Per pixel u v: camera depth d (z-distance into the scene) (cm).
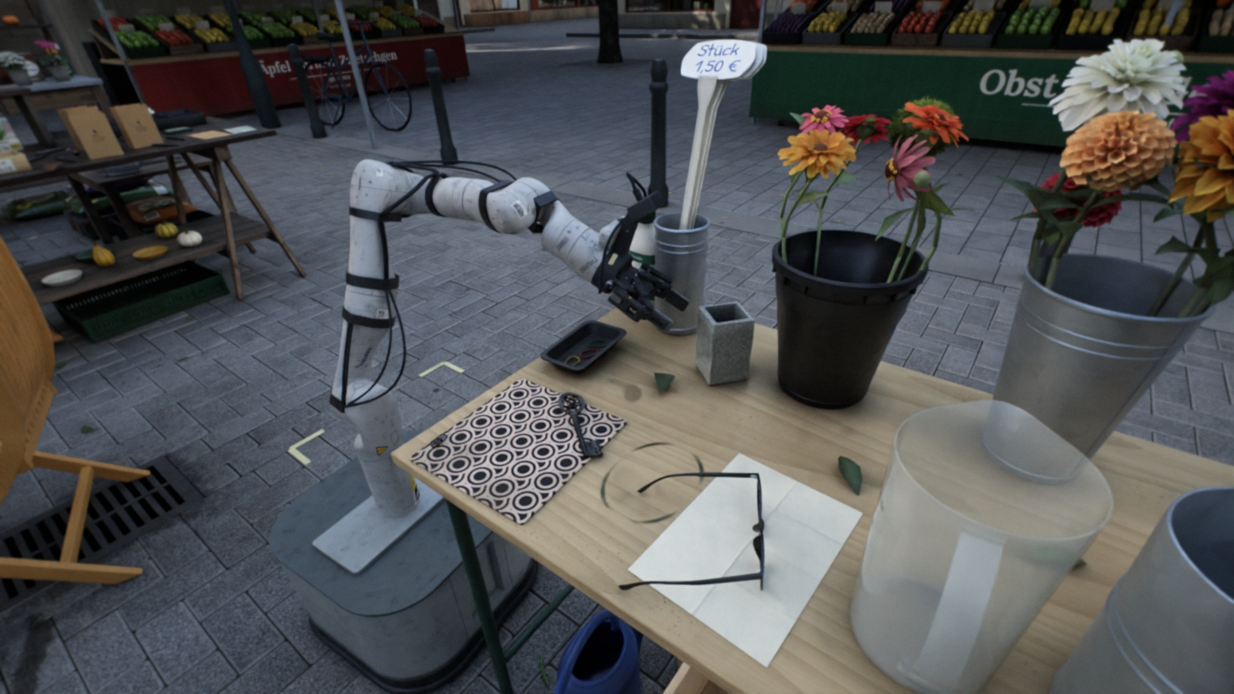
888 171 62.6
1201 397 200.1
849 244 84.6
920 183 59.4
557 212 89.3
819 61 549.7
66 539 148.2
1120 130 49.0
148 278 297.9
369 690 123.8
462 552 90.7
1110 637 41.2
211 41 725.5
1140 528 63.9
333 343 250.3
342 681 125.6
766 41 574.8
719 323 83.3
